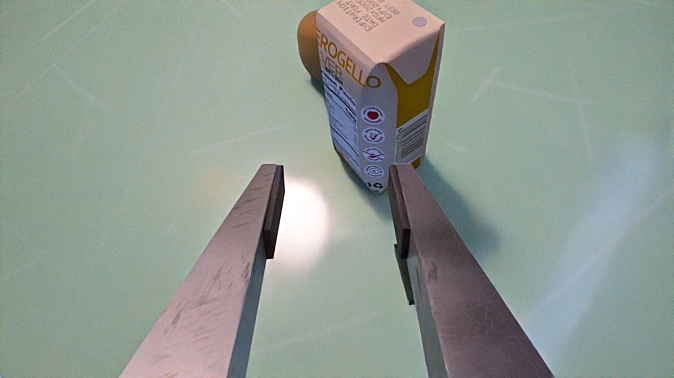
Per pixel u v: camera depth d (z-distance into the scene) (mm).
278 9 329
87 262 243
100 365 214
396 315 210
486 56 283
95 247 247
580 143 244
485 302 85
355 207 241
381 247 228
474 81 274
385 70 157
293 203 247
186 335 78
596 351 192
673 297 199
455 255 97
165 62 315
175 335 78
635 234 216
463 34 295
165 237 245
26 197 270
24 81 324
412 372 197
